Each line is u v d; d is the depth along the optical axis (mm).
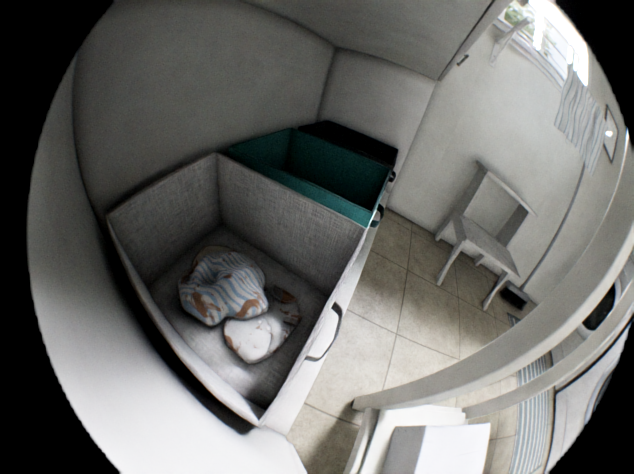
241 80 414
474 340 597
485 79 536
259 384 286
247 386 275
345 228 354
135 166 243
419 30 248
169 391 74
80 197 82
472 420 340
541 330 74
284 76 564
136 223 246
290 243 441
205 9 163
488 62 475
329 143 645
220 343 315
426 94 700
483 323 673
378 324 578
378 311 614
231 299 330
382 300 651
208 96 348
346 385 417
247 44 343
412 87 709
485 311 732
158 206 292
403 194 1047
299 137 676
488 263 1001
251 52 375
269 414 115
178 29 150
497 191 784
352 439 308
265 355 319
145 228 273
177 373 133
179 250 401
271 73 500
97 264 87
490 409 204
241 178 402
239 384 272
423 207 1033
